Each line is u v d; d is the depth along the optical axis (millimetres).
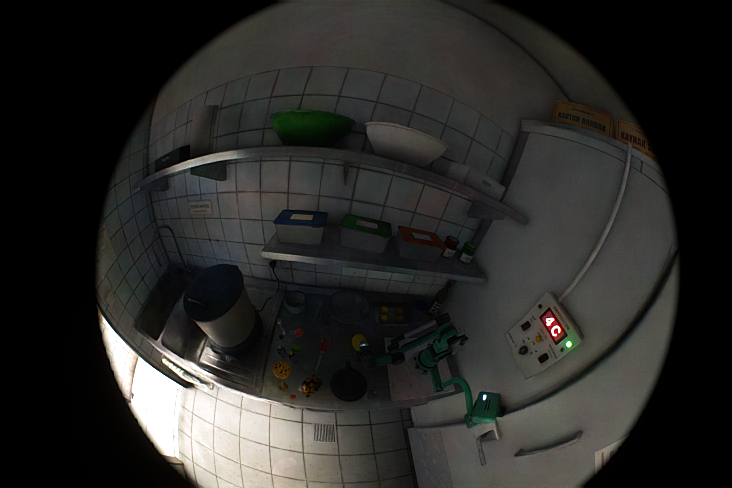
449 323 542
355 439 932
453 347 944
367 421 1097
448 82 372
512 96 364
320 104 406
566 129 236
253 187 562
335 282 1007
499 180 694
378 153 441
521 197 572
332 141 392
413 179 677
